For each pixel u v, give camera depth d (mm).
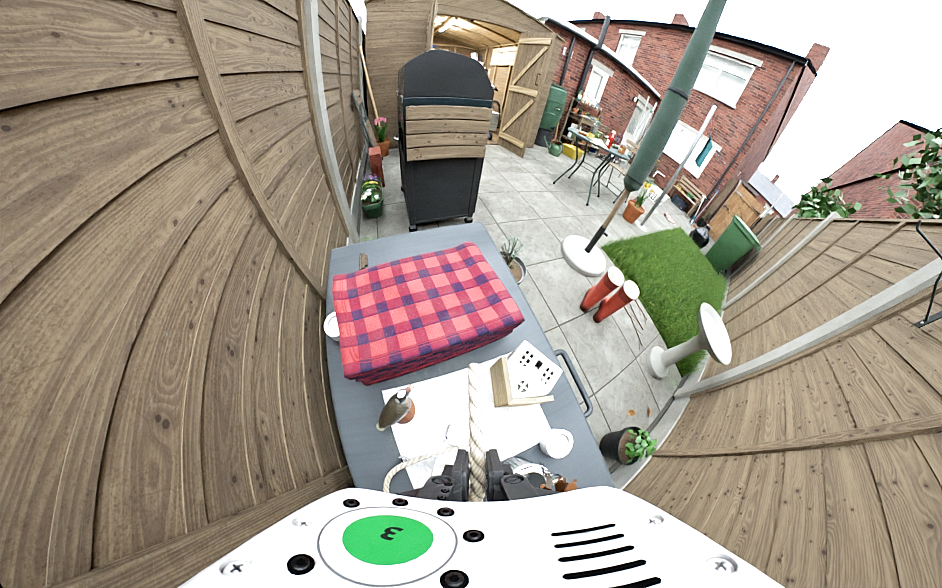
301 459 206
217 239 160
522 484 56
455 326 345
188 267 99
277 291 346
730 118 1425
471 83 706
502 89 3245
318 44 315
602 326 1141
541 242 1527
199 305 114
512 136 2573
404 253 553
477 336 327
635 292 927
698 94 1850
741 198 2003
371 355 284
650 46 2100
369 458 250
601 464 272
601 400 852
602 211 2090
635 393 873
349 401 309
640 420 765
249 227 249
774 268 619
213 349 124
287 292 387
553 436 293
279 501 91
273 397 225
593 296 1083
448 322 350
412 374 370
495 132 3459
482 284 404
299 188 491
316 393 388
